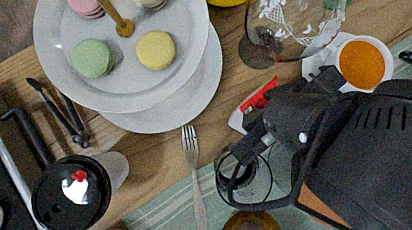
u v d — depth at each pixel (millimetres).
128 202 369
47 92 386
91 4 219
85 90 225
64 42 237
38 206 238
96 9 224
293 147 157
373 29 405
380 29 405
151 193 371
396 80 97
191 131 382
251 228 340
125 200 369
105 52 215
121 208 368
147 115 379
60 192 239
